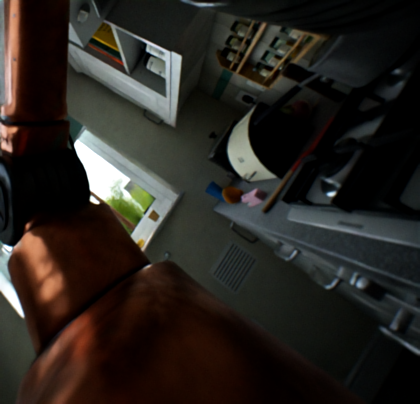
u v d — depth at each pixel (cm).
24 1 27.9
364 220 39.2
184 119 175.8
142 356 12.4
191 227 158.6
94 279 22.7
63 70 31.5
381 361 122.0
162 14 86.5
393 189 31.6
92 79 202.8
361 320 128.3
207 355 12.8
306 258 81.3
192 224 158.8
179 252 157.0
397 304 49.9
